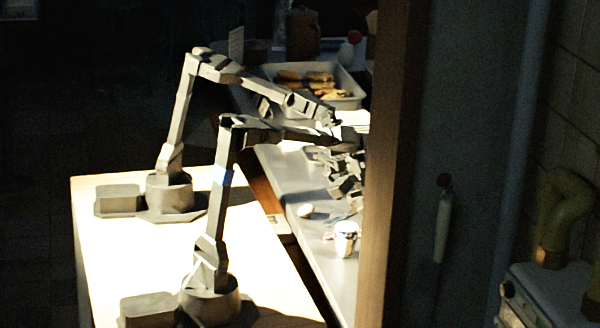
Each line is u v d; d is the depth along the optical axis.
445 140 1.569
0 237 4.405
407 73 1.487
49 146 5.358
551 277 1.334
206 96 6.174
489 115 1.570
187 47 6.746
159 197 2.511
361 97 3.272
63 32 6.502
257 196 3.455
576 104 1.446
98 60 5.960
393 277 1.634
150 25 6.622
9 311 3.866
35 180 4.962
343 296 2.272
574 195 1.334
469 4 1.483
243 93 3.484
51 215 4.621
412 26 1.458
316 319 2.130
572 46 1.447
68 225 4.536
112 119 5.752
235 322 2.089
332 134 2.132
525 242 1.635
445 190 1.579
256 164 3.705
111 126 5.653
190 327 2.064
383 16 1.567
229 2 6.688
